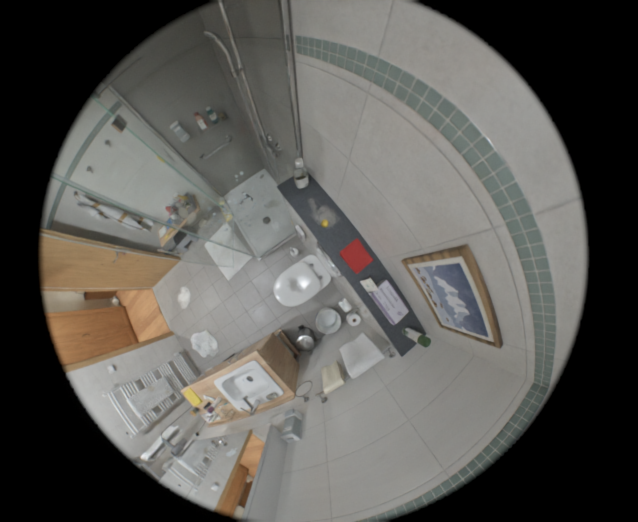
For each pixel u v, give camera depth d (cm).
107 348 98.2
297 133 58.4
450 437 17.5
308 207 81.5
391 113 22.5
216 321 181.4
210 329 179.6
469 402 23.3
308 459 34.7
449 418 23.8
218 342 177.1
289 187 83.2
